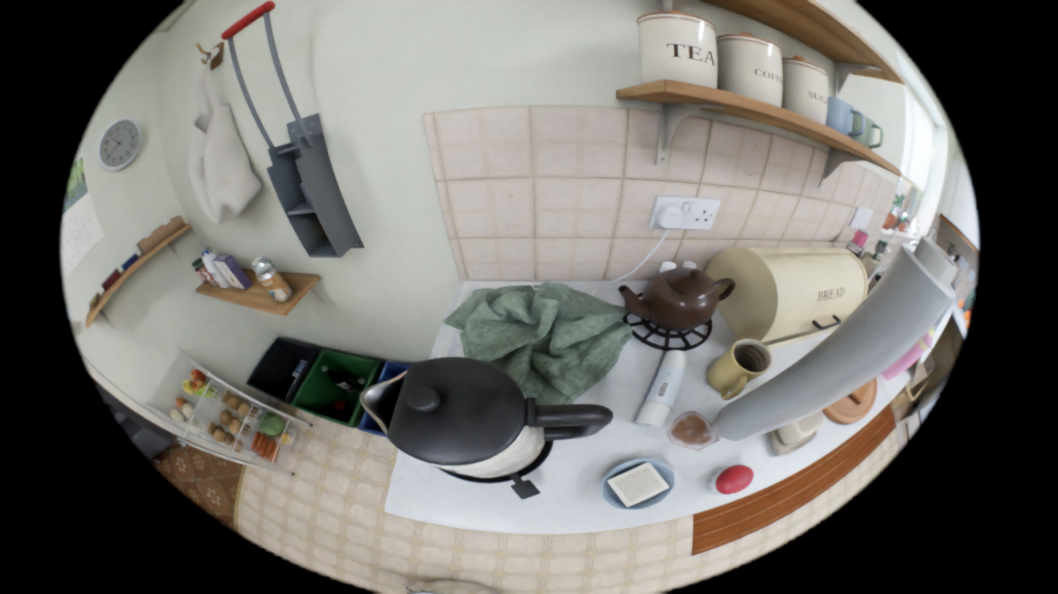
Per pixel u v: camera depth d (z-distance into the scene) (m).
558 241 0.553
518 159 0.441
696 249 0.543
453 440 0.139
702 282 0.385
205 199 0.375
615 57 0.309
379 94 0.365
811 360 0.136
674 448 0.240
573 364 0.408
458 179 0.473
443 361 0.210
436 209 0.525
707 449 0.221
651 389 0.324
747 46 0.165
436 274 0.649
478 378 0.192
